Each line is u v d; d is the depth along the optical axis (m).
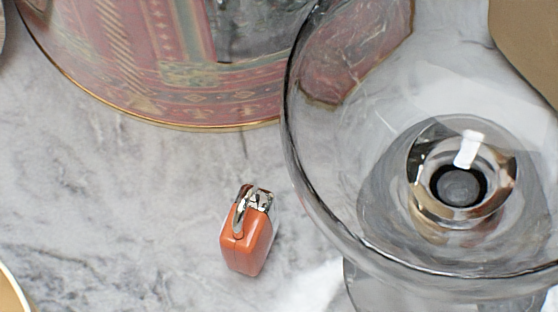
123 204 0.520
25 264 0.514
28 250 0.516
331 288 0.506
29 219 0.520
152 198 0.520
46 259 0.514
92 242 0.516
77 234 0.517
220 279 0.509
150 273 0.511
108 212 0.519
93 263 0.513
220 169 0.522
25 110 0.533
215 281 0.509
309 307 0.504
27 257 0.515
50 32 0.496
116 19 0.452
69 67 0.518
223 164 0.523
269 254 0.511
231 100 0.502
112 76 0.499
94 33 0.469
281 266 0.509
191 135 0.527
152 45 0.464
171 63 0.475
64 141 0.529
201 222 0.516
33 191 0.523
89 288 0.510
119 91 0.510
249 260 0.486
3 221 0.520
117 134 0.529
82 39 0.480
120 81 0.500
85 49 0.487
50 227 0.518
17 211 0.521
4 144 0.529
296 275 0.508
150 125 0.529
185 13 0.441
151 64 0.478
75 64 0.509
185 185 0.521
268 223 0.488
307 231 0.513
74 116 0.532
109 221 0.518
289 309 0.504
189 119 0.518
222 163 0.523
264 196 0.485
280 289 0.507
